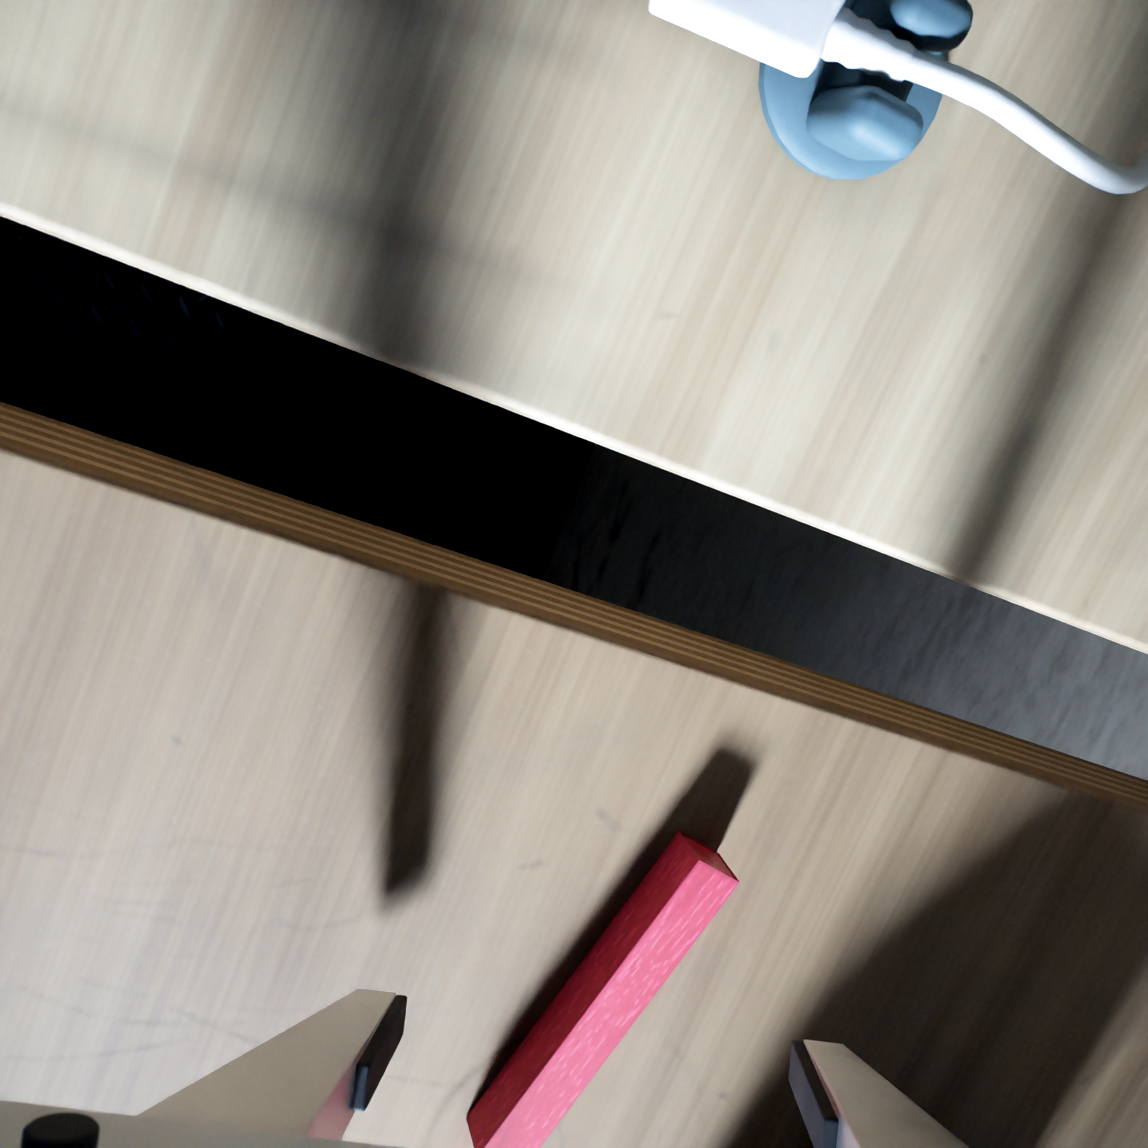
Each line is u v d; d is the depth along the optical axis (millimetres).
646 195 164
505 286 162
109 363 979
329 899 207
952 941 248
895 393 183
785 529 627
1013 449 192
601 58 156
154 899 198
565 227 162
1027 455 193
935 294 180
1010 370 187
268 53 146
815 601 582
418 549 208
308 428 1038
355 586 191
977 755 236
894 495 188
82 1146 100
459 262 160
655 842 221
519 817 212
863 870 236
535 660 203
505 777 209
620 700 210
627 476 835
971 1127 267
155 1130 107
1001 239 180
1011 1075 266
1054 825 246
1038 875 249
